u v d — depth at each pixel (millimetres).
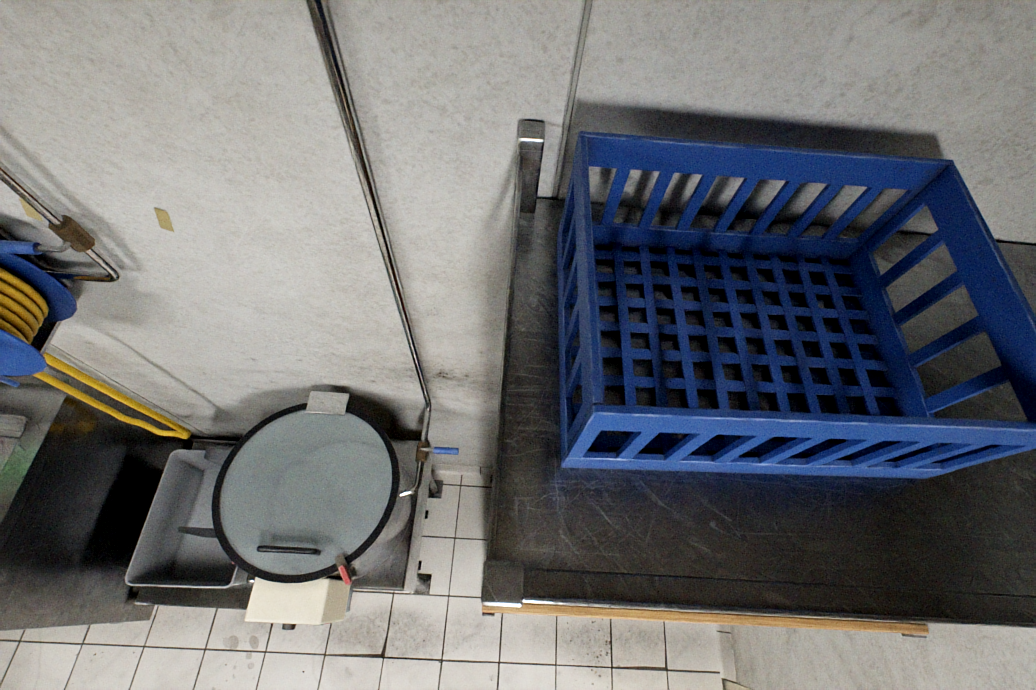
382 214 729
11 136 631
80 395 1326
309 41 503
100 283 938
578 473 507
